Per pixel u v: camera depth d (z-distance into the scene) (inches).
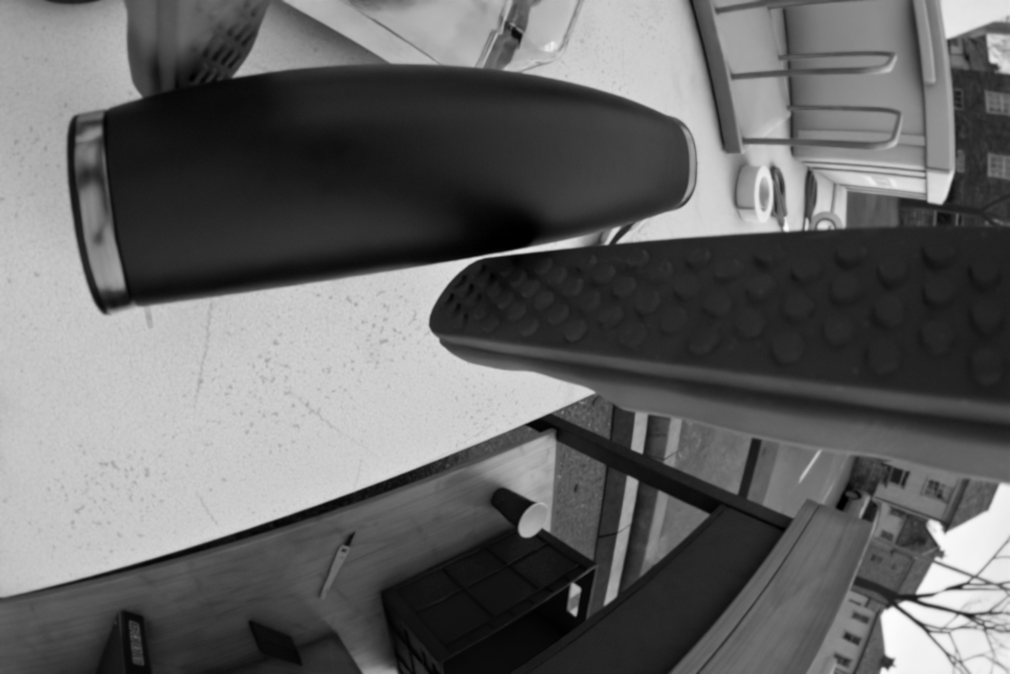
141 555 6.01
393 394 8.40
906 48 12.60
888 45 13.24
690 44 12.01
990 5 12.81
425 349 8.62
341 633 31.84
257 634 25.82
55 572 5.02
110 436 5.51
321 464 7.78
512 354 2.61
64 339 4.90
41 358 4.71
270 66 5.84
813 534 22.41
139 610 21.84
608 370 2.05
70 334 4.95
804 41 16.49
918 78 12.63
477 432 9.84
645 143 2.93
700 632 18.76
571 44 9.16
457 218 2.17
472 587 33.77
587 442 38.94
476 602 32.19
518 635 40.35
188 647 24.14
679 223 13.07
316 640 30.42
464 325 2.92
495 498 38.03
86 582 19.93
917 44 12.10
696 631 18.87
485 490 37.80
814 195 22.17
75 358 5.04
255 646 27.37
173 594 23.24
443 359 8.91
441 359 8.88
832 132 16.68
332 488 8.01
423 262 2.37
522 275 2.74
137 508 5.88
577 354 2.09
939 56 11.34
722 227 14.96
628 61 10.39
